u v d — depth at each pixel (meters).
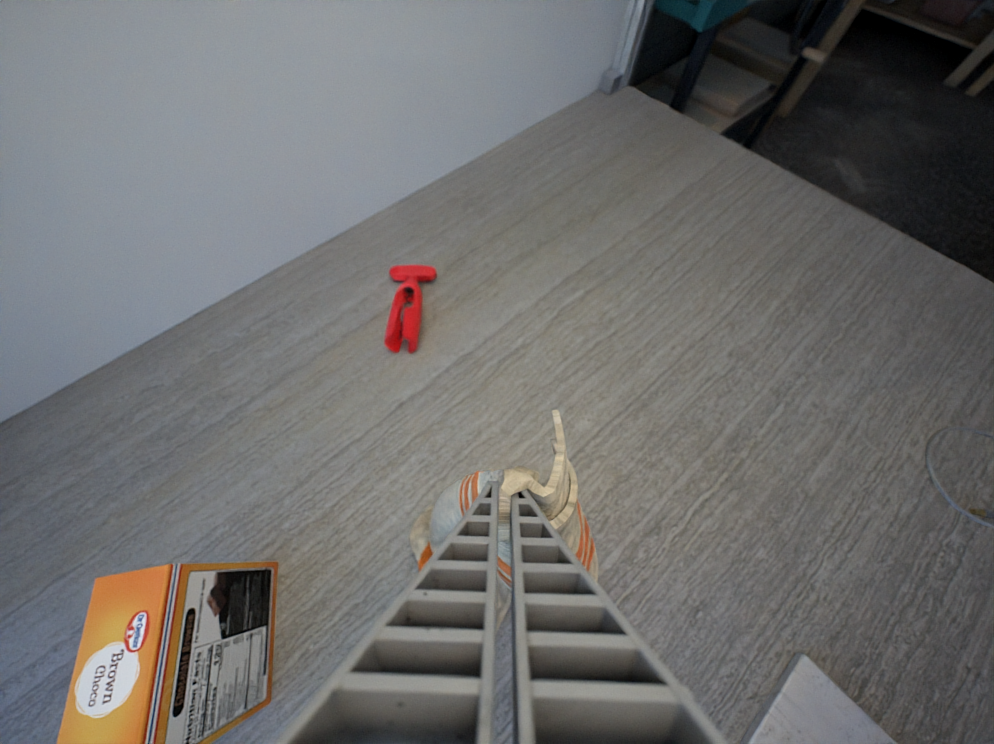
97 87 0.397
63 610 0.452
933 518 0.509
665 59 2.076
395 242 0.715
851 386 0.593
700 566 0.480
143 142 0.450
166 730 0.287
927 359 0.616
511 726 0.410
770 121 2.062
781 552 0.488
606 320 0.643
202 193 0.526
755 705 0.420
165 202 0.504
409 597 0.080
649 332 0.633
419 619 0.082
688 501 0.515
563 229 0.734
